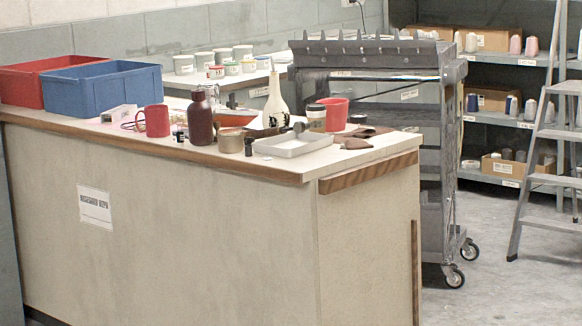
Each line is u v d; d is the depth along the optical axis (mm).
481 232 4937
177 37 4701
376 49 4025
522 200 4485
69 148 3558
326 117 3121
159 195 3220
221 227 3022
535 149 4492
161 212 3233
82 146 3493
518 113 5297
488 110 5551
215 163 2915
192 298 3212
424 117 4256
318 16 5392
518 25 5496
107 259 3535
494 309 3992
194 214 3106
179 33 4706
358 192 2855
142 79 3711
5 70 3868
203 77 4494
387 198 2959
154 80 3750
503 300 4077
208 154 2933
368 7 5683
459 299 4112
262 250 2906
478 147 5868
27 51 4132
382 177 2927
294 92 4611
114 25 4430
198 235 3115
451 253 4292
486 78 5725
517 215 4491
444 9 5829
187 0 4713
